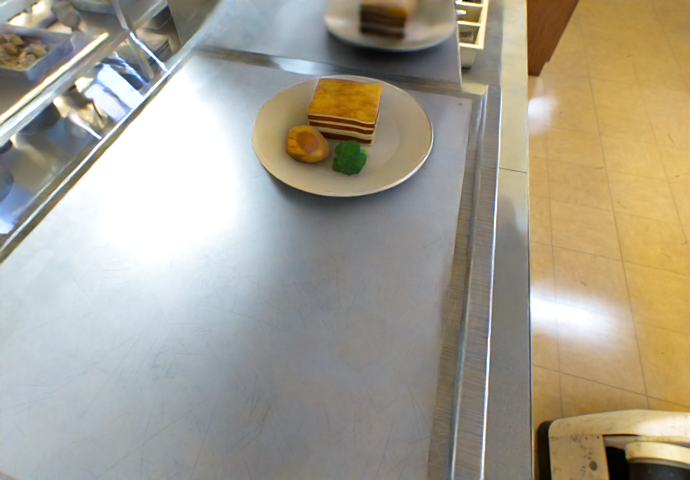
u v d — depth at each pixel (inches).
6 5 52.06
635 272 66.18
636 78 99.94
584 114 91.57
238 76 25.91
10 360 14.76
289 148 19.56
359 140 20.85
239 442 13.00
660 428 38.78
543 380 55.89
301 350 14.83
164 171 20.68
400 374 14.25
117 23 75.74
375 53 24.31
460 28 39.07
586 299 63.33
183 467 12.60
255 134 20.83
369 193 18.33
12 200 67.49
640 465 35.83
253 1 23.93
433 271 16.81
